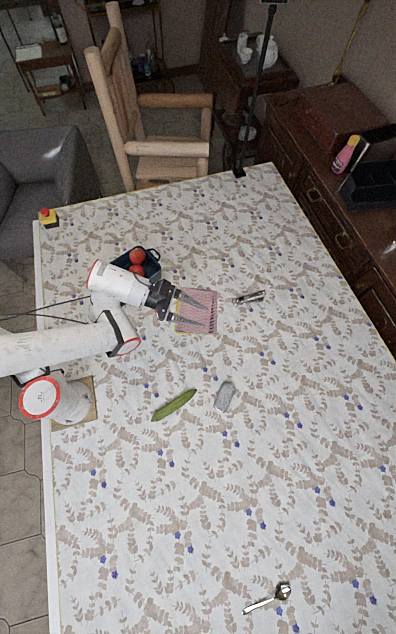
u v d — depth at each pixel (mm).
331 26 1491
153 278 1038
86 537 753
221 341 981
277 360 945
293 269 1100
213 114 2386
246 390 905
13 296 1944
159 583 707
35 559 1314
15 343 449
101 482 808
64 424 849
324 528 744
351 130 1177
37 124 2811
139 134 1946
